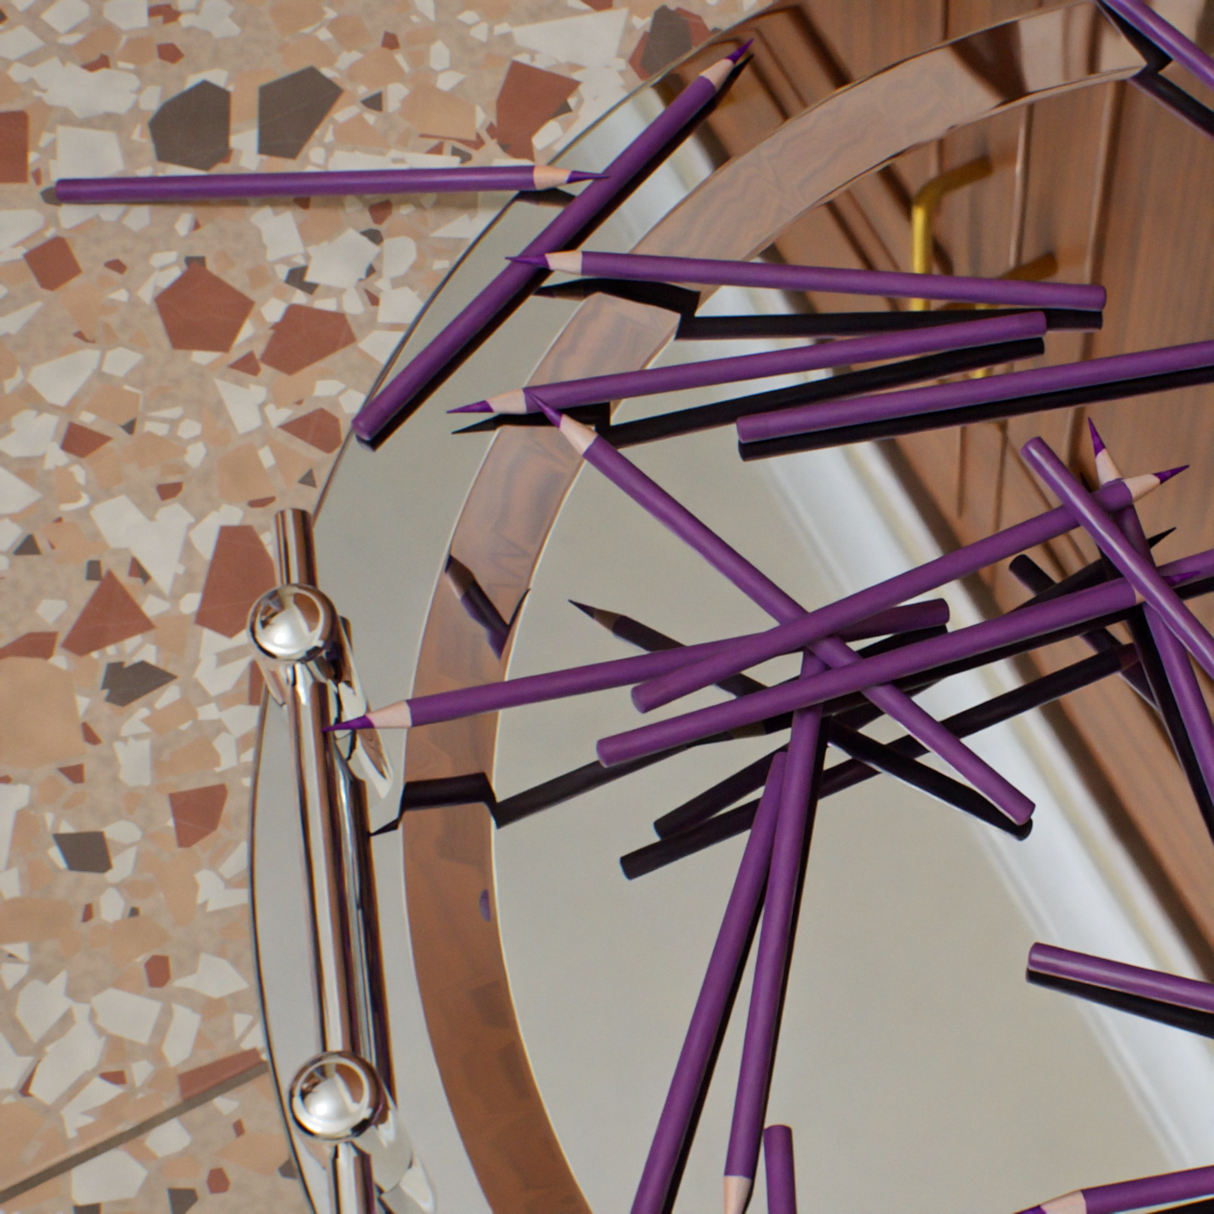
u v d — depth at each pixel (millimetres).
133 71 647
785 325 607
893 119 628
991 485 593
